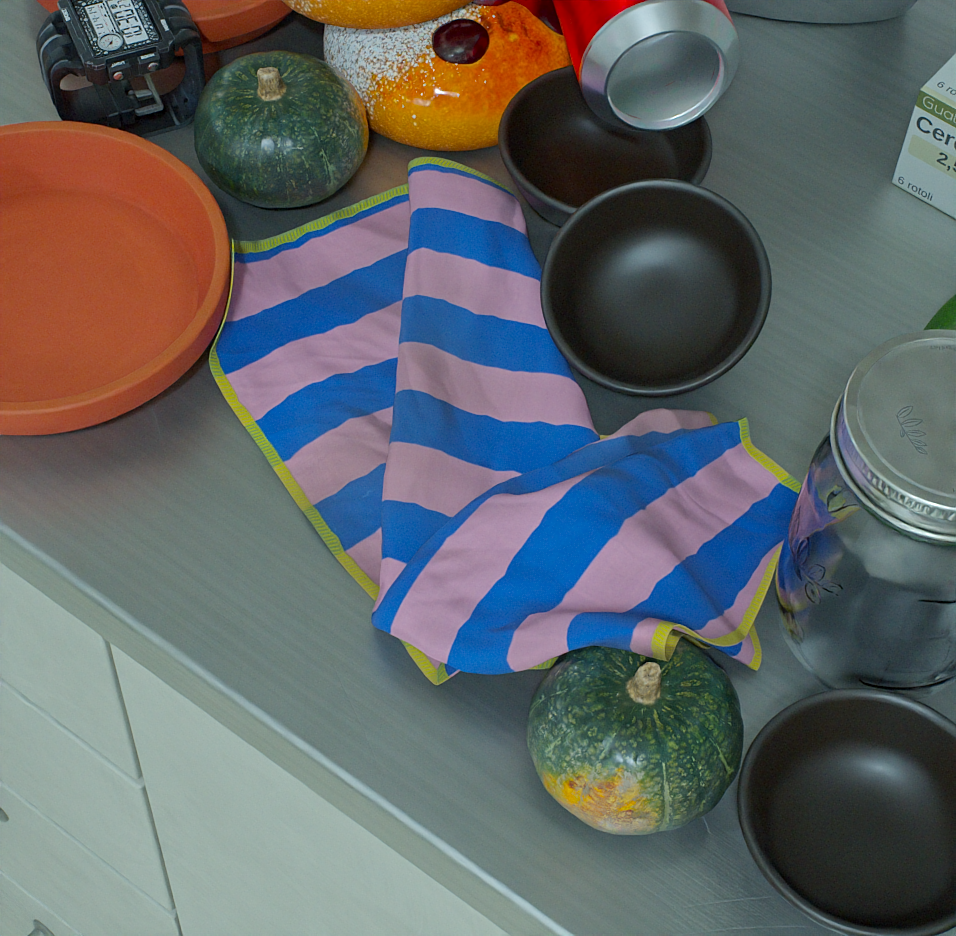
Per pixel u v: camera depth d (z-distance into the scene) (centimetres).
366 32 82.0
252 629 69.5
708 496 72.8
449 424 73.2
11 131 78.6
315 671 68.7
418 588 67.6
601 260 77.2
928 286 80.0
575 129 82.9
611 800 62.3
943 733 64.5
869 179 83.4
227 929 95.6
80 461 73.5
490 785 66.4
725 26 75.4
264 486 73.1
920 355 61.1
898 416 59.6
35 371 74.8
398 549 70.5
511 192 81.5
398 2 79.1
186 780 82.6
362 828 72.3
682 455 72.4
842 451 60.1
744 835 62.0
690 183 75.1
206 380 75.9
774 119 85.3
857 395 60.0
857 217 82.1
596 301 77.1
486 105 81.2
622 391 73.5
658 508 70.3
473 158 83.3
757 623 70.4
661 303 77.0
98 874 105.3
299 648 69.2
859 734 65.8
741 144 84.3
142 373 71.7
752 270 74.6
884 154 84.3
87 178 80.0
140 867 98.2
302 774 68.6
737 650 68.1
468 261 77.7
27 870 116.7
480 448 73.1
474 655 66.2
